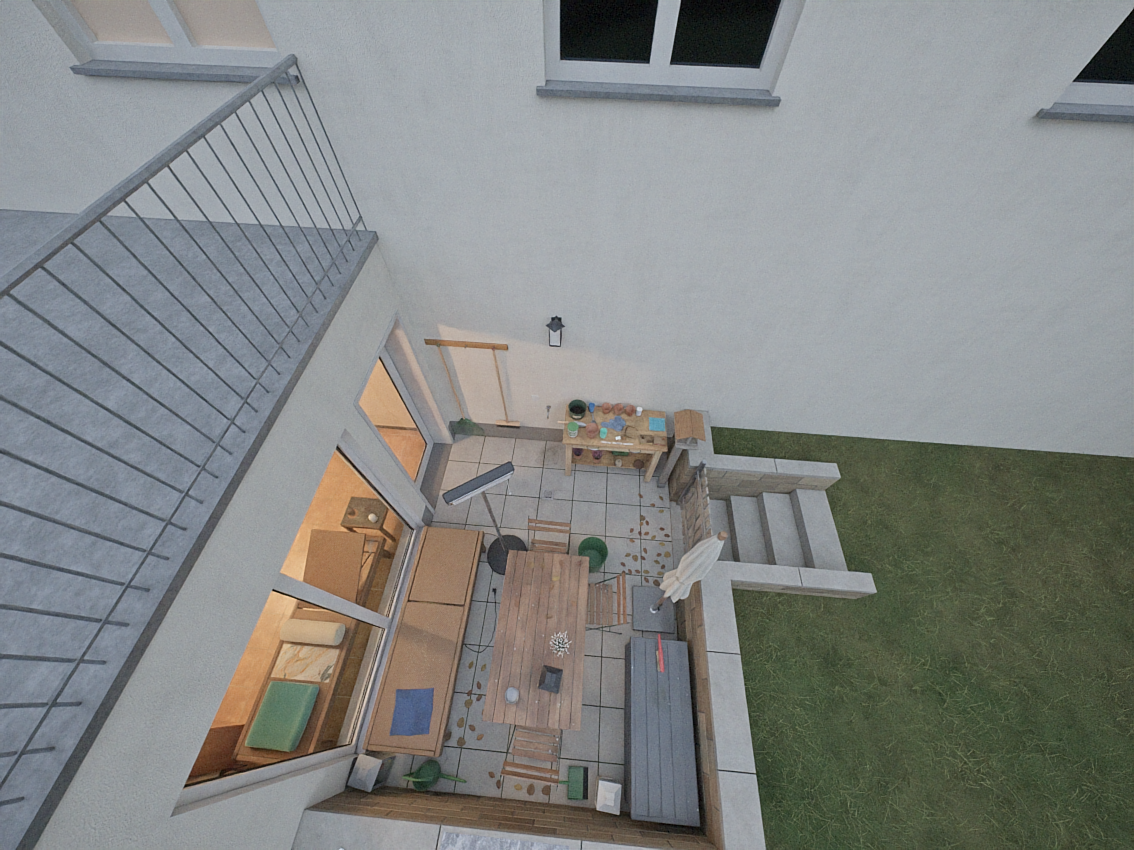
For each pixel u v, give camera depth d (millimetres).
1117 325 3119
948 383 3793
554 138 2373
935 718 3212
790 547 4088
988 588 3750
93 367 2237
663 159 2418
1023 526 4064
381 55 2119
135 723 1567
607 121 2281
